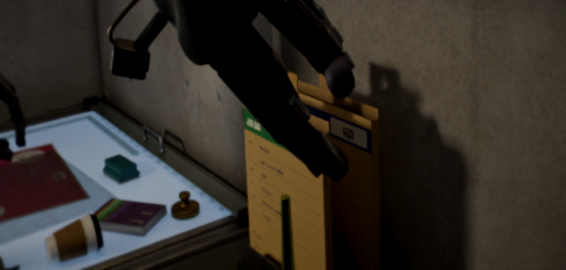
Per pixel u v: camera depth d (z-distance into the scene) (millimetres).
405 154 1180
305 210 1118
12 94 1280
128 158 1926
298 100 511
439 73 1088
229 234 1478
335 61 479
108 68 2432
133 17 2166
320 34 477
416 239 1184
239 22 445
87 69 2480
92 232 1413
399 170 1198
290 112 474
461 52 1044
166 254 1418
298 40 473
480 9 1003
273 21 459
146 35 493
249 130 1240
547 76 922
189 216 1553
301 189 1120
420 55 1118
